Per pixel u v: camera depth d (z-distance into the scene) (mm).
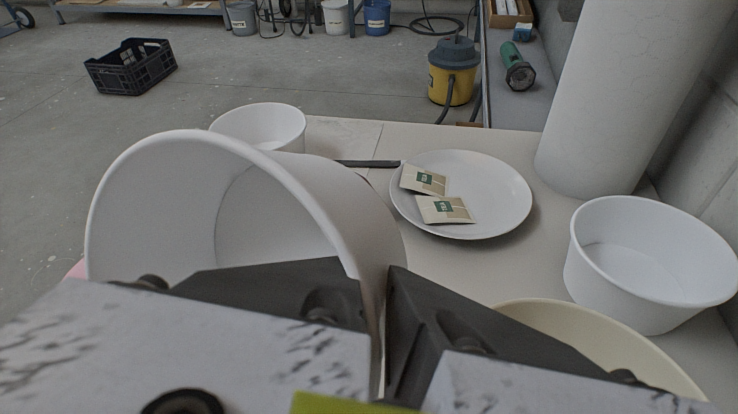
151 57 2739
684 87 341
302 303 67
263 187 163
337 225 95
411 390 71
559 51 828
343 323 67
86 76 2971
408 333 79
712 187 352
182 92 2707
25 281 1525
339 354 51
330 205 107
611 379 63
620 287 277
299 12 3965
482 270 363
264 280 75
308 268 93
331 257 112
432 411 55
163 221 156
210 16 3976
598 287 299
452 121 2290
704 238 315
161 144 112
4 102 2694
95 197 128
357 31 3486
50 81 2927
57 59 3253
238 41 3410
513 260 370
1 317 1407
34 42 3588
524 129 694
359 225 115
